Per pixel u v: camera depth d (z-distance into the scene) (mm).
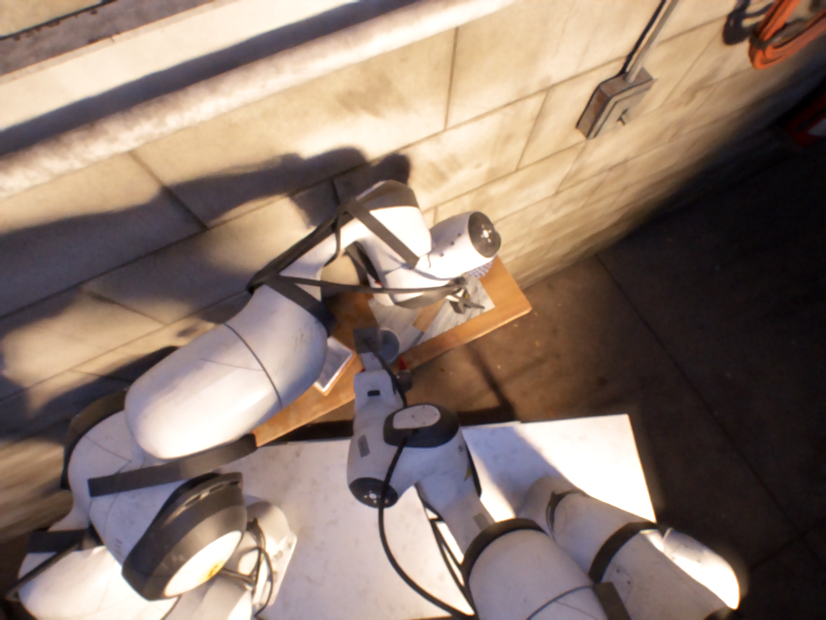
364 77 421
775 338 1890
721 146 1324
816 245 2049
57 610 302
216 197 476
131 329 648
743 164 1768
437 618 1550
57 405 765
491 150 670
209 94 275
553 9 457
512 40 471
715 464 1711
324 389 801
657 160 1140
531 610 278
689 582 414
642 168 1142
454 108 533
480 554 348
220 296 688
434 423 487
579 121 717
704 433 1755
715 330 1910
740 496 1667
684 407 1794
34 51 252
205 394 296
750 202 2143
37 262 436
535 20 459
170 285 592
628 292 1986
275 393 334
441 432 481
